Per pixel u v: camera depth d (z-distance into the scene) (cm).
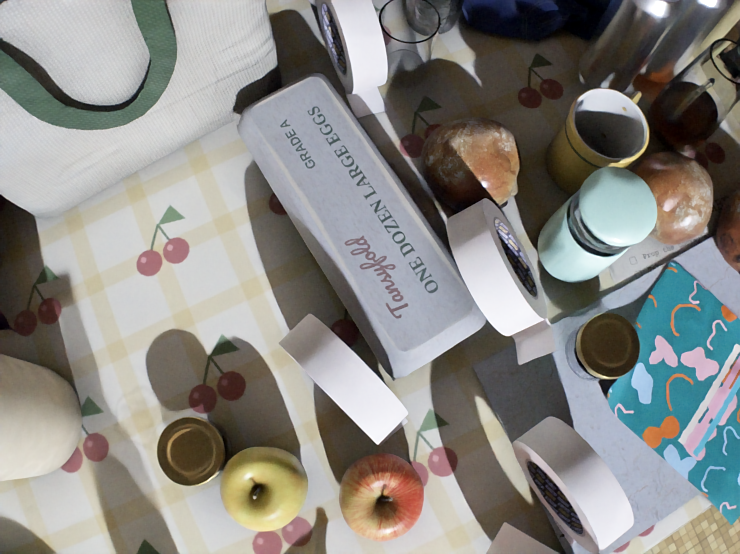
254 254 58.8
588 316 57.0
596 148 61.5
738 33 138.7
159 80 48.5
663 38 53.7
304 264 58.5
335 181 53.3
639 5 49.2
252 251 58.9
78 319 56.9
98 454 53.4
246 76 56.8
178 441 49.3
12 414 41.2
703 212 54.6
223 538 51.6
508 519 52.2
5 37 36.3
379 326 49.9
